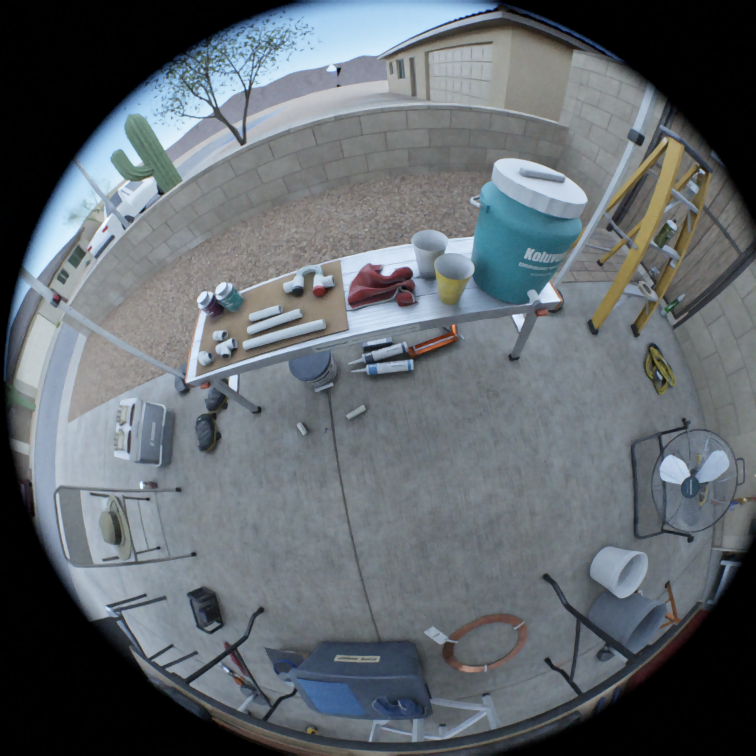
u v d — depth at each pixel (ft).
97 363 4.968
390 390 3.564
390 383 3.600
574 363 3.460
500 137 4.597
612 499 2.604
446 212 5.017
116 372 4.513
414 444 3.272
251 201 5.497
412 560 2.707
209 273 5.139
